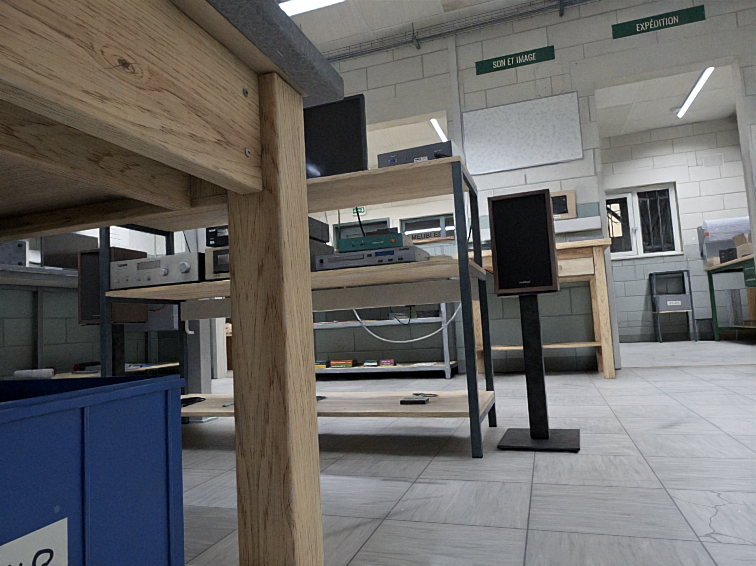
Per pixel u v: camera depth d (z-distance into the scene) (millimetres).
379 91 4538
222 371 4972
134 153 537
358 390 3417
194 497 1344
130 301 2227
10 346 3750
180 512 467
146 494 428
